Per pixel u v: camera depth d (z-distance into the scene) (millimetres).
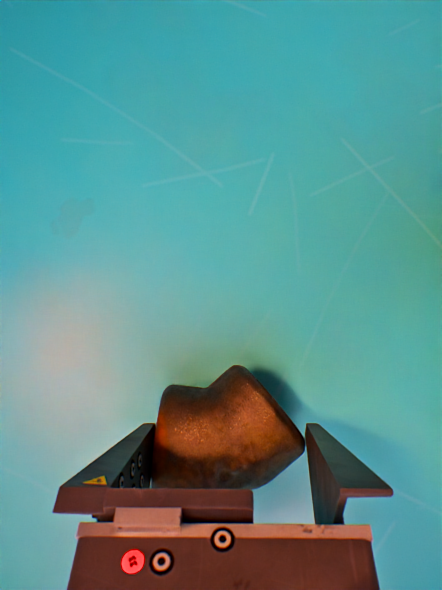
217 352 327
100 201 337
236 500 176
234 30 355
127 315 328
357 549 167
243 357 327
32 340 324
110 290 330
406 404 326
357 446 322
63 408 319
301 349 329
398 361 330
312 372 327
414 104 353
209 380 324
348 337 331
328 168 345
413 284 336
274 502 316
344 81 353
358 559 165
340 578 161
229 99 349
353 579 160
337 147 347
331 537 170
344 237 339
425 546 316
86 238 334
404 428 324
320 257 337
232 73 351
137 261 333
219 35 355
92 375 323
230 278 333
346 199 342
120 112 345
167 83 349
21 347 323
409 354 331
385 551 315
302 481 318
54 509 181
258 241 337
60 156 340
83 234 334
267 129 347
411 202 344
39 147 340
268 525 174
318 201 342
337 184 344
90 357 324
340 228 340
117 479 197
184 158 342
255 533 172
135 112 346
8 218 334
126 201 338
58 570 307
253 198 340
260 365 327
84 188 338
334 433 323
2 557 307
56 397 320
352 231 340
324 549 167
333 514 195
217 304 331
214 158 343
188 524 175
